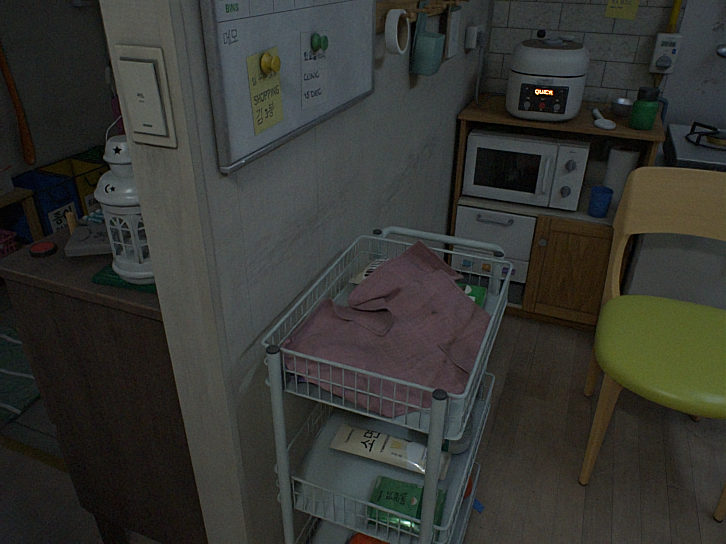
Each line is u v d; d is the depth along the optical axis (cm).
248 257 90.2
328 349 96.3
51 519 153.4
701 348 146.7
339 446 119.4
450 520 96.4
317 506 108.3
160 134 70.6
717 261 184.5
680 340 149.7
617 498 161.8
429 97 171.0
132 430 111.2
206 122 73.6
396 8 126.3
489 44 234.2
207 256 79.3
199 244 78.1
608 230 206.2
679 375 137.4
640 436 182.8
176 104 68.8
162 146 72.8
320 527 137.4
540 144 206.5
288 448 109.9
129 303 91.5
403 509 104.2
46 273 99.1
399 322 108.6
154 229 80.3
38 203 254.3
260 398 103.9
